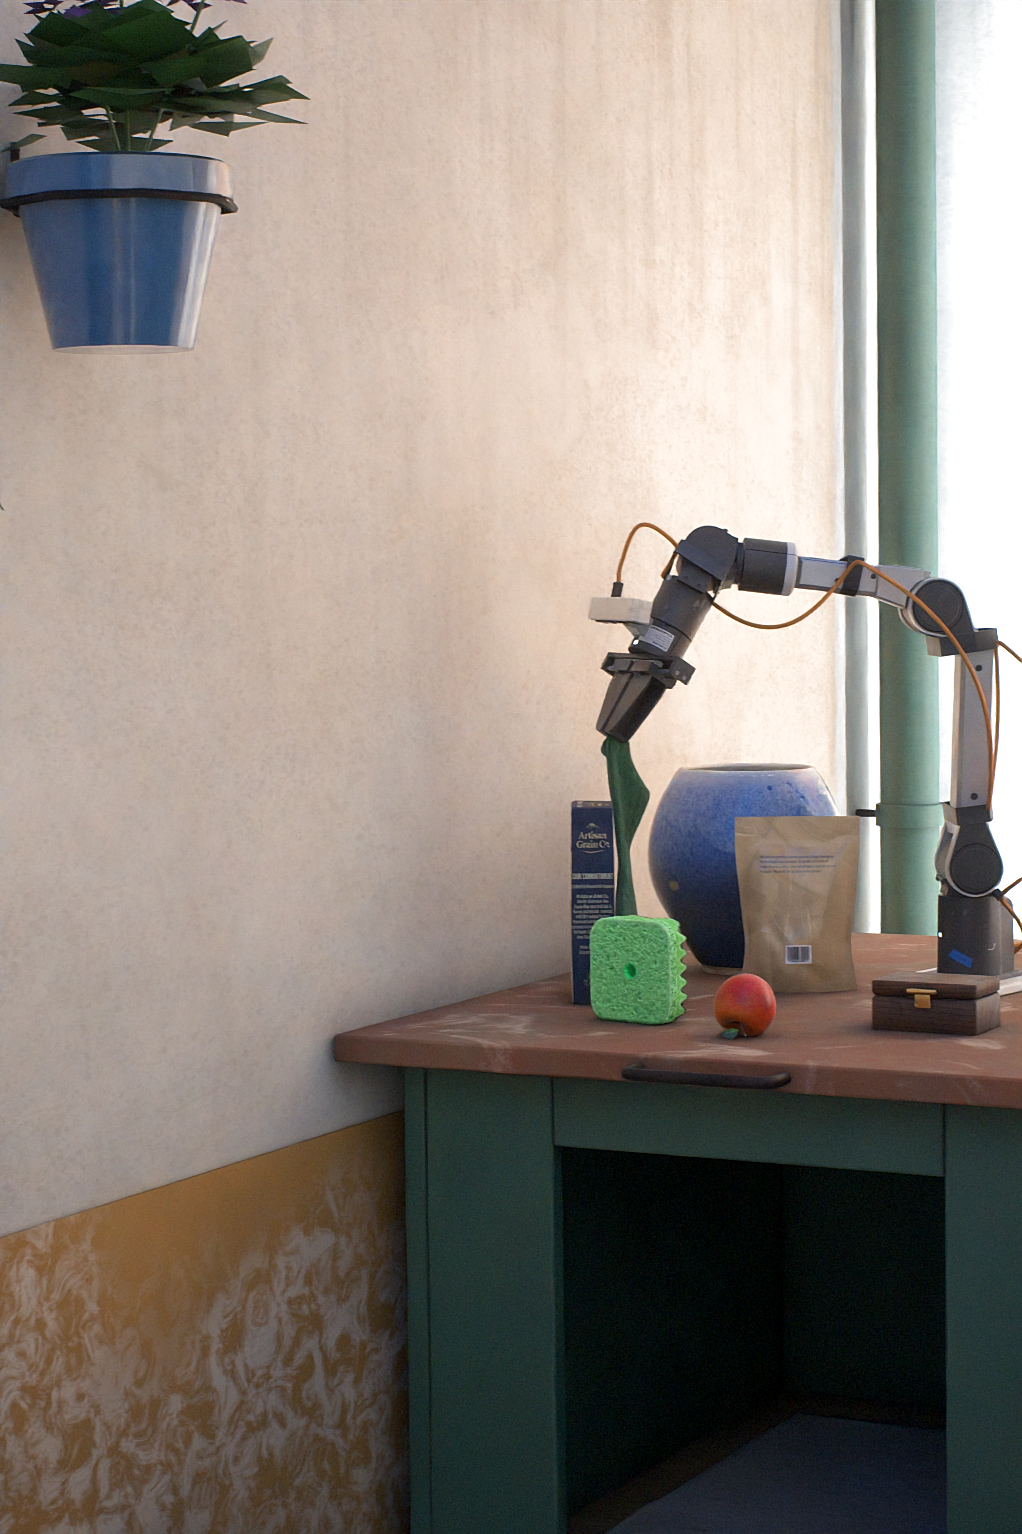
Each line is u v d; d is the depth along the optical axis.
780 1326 4.105
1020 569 4.444
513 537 3.565
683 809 3.609
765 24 4.163
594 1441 3.629
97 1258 2.874
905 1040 3.133
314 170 3.176
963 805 3.485
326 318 3.201
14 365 2.746
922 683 4.407
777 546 3.470
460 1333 3.261
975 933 3.486
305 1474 3.200
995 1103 2.906
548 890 3.657
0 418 2.729
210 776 3.029
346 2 3.224
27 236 2.658
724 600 4.080
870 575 3.470
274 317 3.115
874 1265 4.045
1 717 2.738
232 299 3.048
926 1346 4.019
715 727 4.062
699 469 4.005
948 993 3.167
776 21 4.195
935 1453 3.782
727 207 4.066
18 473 2.753
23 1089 2.776
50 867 2.805
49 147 2.784
